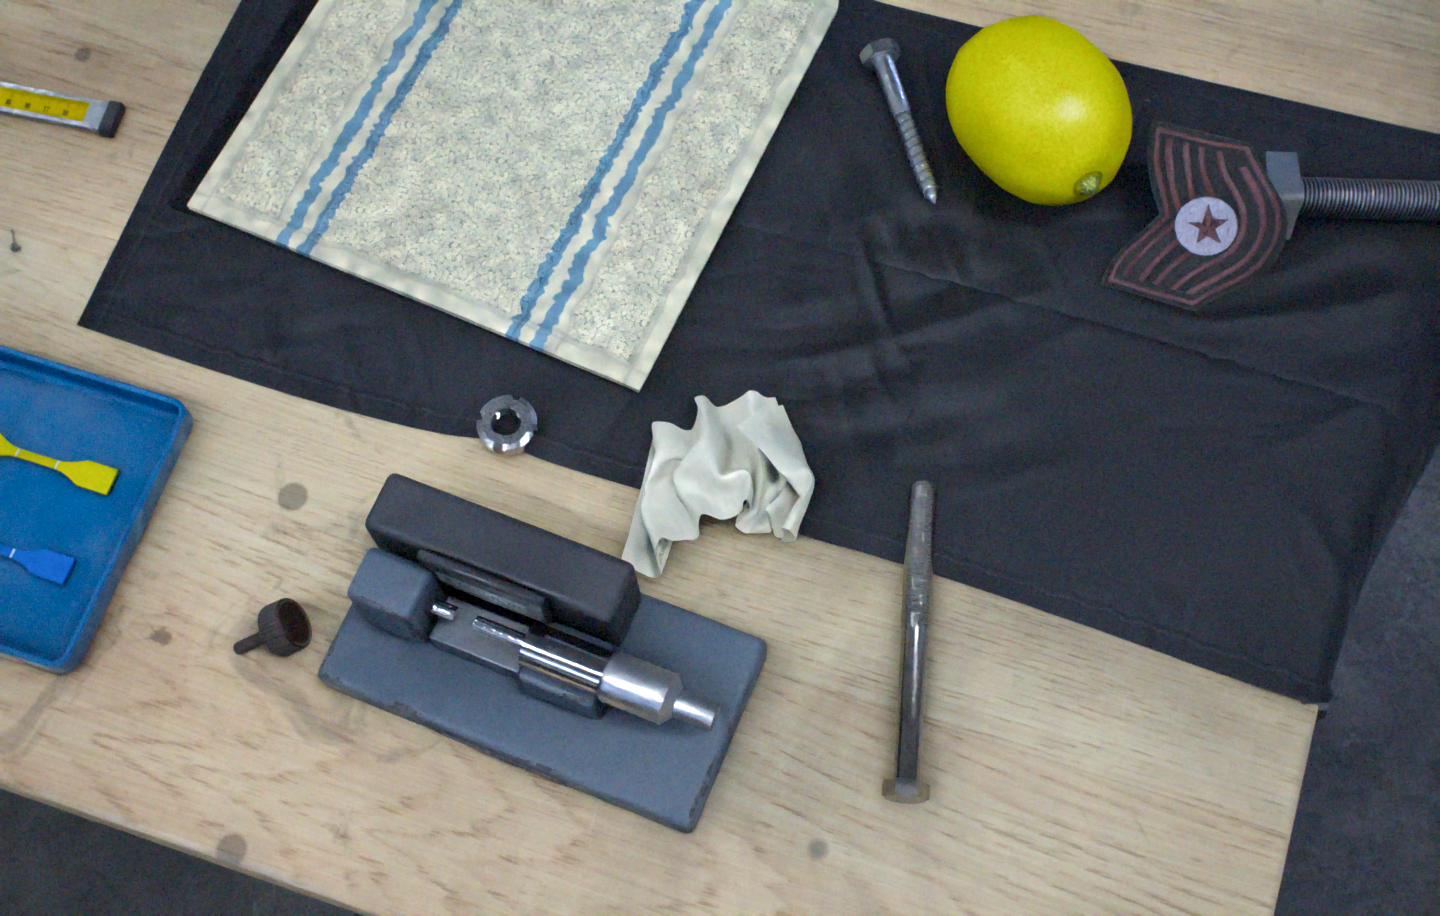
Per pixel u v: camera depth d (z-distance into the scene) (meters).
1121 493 0.754
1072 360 0.778
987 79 0.757
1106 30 0.843
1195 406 0.767
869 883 0.699
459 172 0.820
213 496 0.776
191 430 0.788
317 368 0.796
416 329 0.800
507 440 0.768
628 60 0.839
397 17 0.855
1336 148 0.812
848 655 0.734
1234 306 0.784
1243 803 0.703
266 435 0.785
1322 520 0.744
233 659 0.747
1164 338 0.780
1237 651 0.726
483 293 0.796
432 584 0.701
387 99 0.837
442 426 0.782
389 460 0.778
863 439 0.769
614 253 0.800
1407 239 0.791
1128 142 0.762
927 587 0.731
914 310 0.791
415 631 0.707
